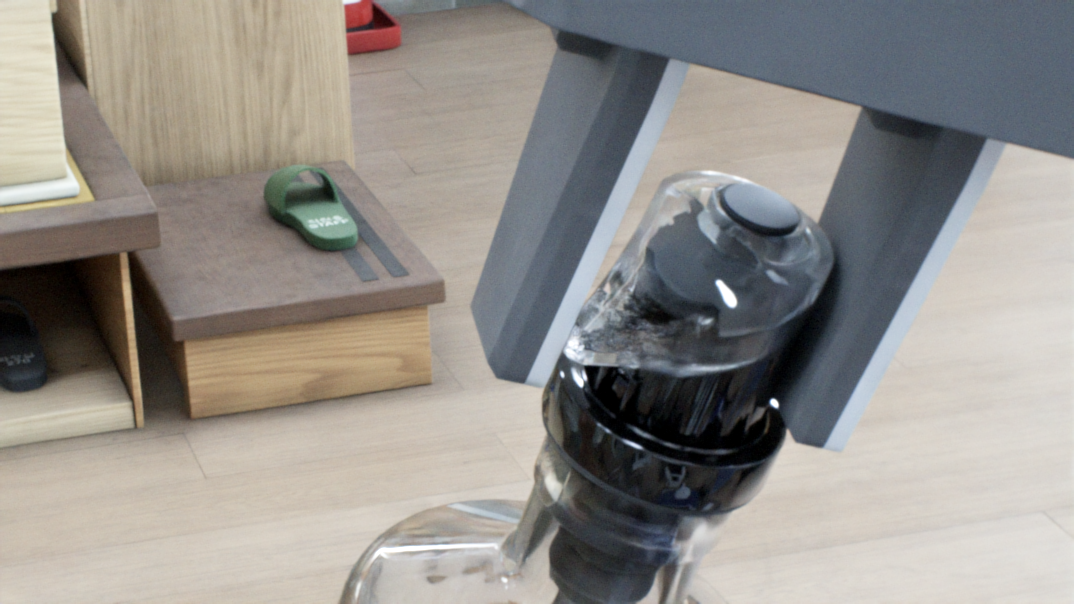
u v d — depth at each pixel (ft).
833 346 1.384
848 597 10.140
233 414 12.062
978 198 1.330
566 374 1.431
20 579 10.698
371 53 17.186
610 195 1.311
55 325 12.847
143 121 13.433
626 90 1.278
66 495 11.390
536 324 1.353
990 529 10.583
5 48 11.490
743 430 1.415
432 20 17.807
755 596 10.192
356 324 12.053
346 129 13.692
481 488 11.203
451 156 15.196
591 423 1.407
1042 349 12.175
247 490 11.325
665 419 1.403
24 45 11.504
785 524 10.727
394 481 11.316
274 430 11.872
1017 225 13.643
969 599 10.067
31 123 11.625
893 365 12.114
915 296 1.362
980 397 11.736
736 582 10.305
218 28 13.362
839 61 1.241
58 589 10.597
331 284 12.020
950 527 10.620
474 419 11.850
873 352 1.381
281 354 12.018
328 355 12.072
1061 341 12.246
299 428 11.876
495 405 11.976
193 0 13.286
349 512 11.071
